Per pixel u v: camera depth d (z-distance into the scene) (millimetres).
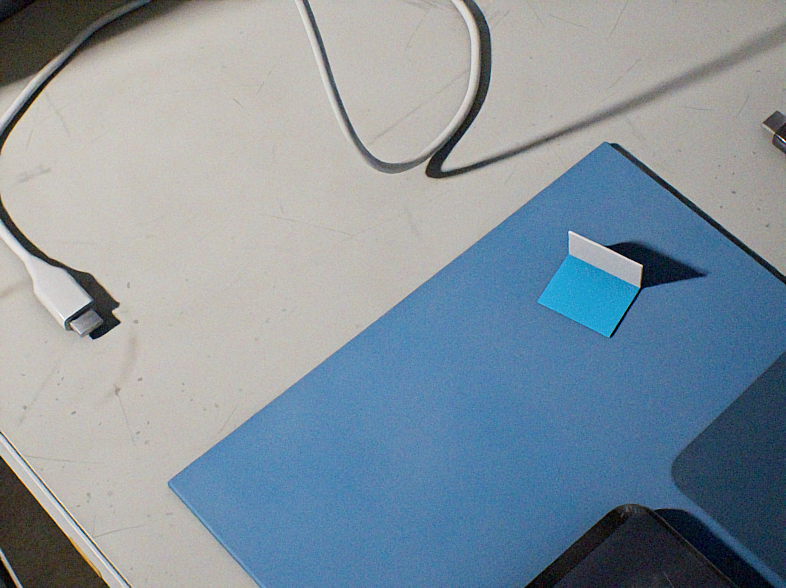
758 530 443
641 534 435
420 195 526
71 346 500
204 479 466
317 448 469
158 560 454
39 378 494
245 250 518
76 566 840
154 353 496
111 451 476
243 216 526
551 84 551
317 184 532
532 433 467
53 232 527
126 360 496
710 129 535
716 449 459
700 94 544
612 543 434
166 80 564
